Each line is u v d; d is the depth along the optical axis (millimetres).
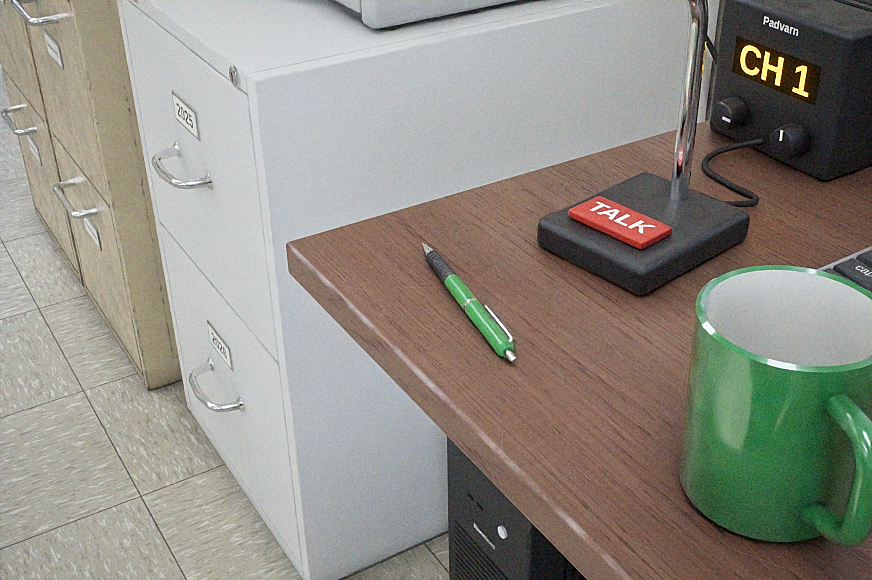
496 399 562
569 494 499
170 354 1794
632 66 1306
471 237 711
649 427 540
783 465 443
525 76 1226
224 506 1564
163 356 1788
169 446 1682
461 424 553
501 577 1237
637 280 637
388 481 1405
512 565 1202
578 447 528
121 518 1547
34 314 2016
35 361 1885
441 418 573
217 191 1265
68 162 1839
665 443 529
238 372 1420
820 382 419
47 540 1512
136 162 1611
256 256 1207
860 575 454
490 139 1240
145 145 1504
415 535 1482
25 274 2143
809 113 762
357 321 638
